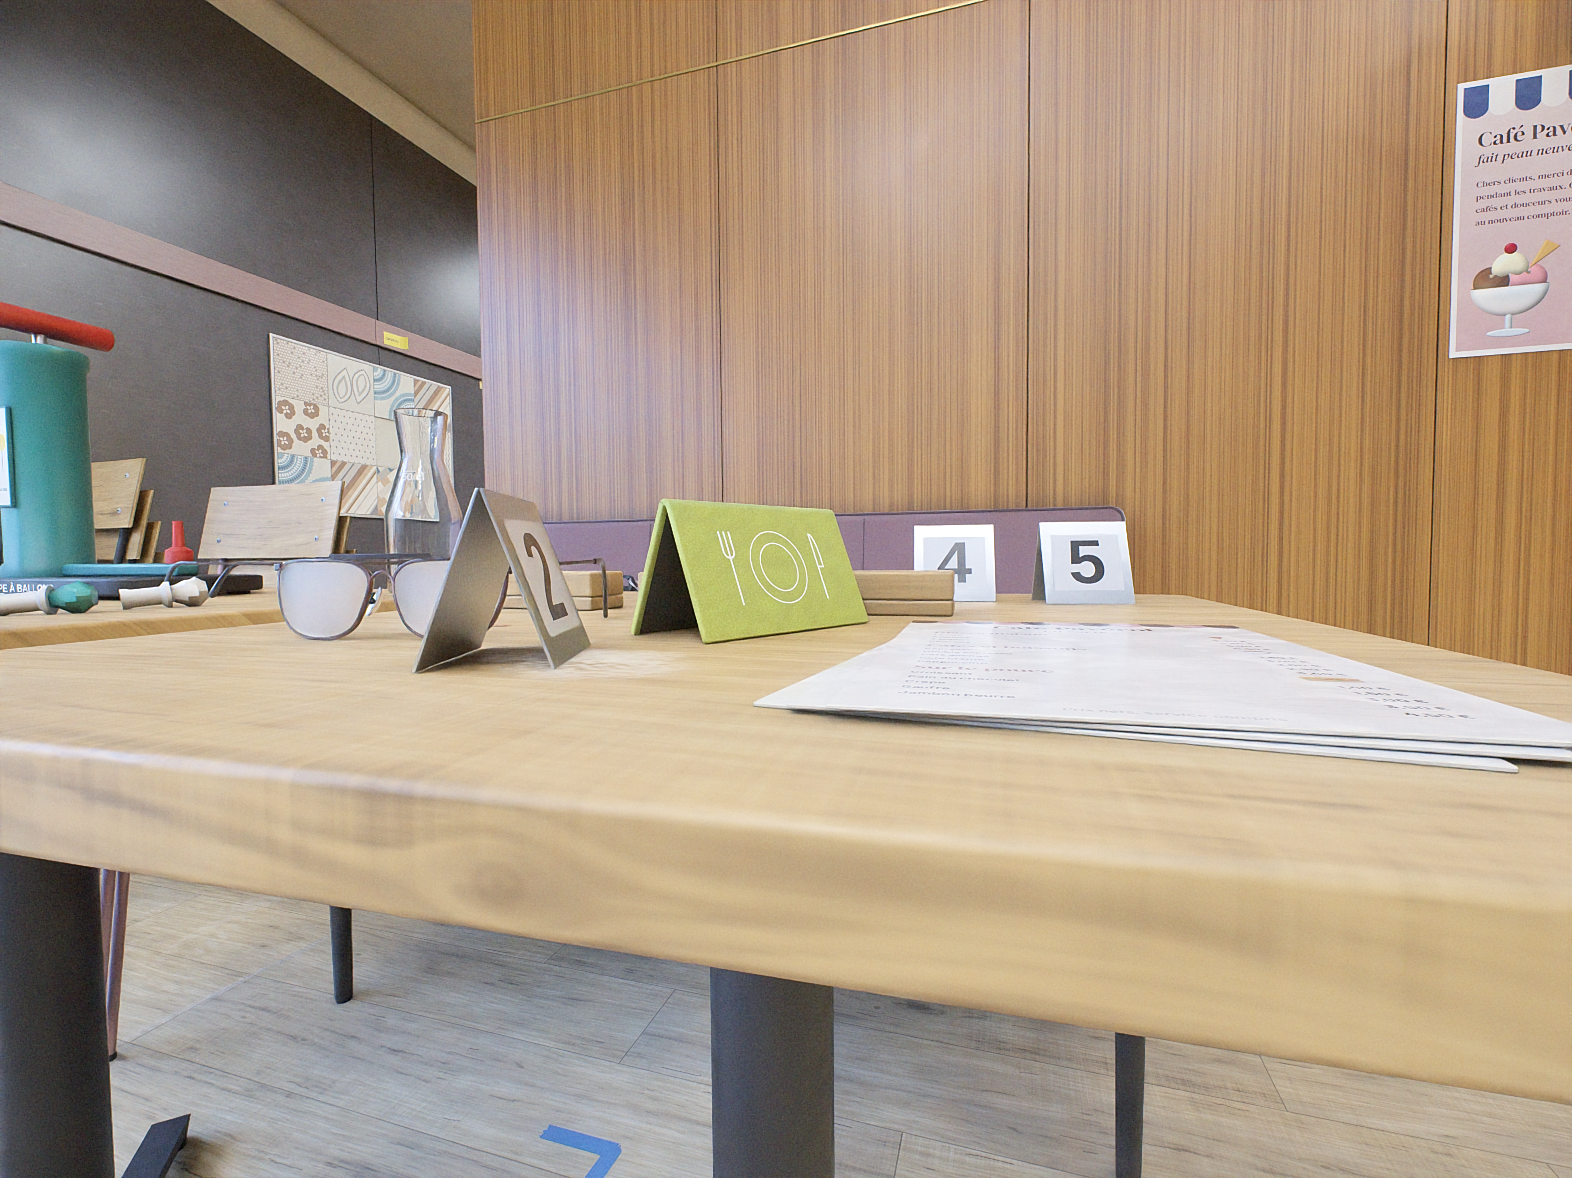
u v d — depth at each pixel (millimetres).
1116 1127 842
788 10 1390
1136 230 1219
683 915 108
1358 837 94
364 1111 977
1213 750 136
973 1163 884
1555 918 79
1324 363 1145
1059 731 149
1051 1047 1090
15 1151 618
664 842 108
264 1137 934
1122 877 91
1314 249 1142
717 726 158
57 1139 631
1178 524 1220
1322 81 1129
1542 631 1075
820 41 1373
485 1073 1046
